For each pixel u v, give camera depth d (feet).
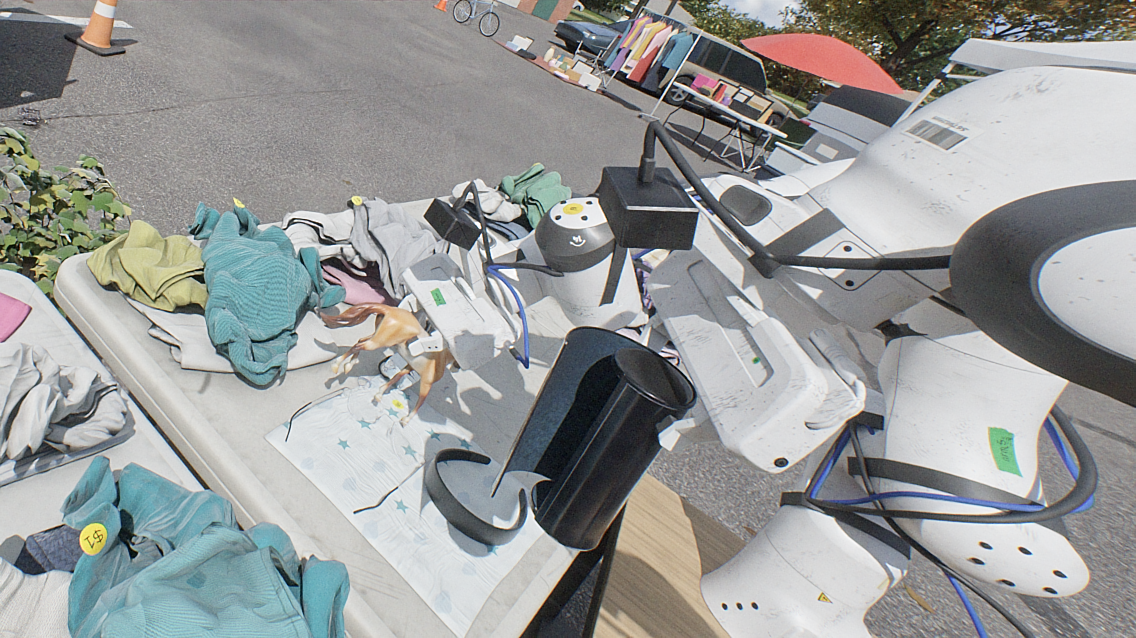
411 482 3.069
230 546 1.782
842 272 1.513
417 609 2.515
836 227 1.517
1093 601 9.228
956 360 2.905
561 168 19.340
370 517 2.803
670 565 3.723
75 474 2.473
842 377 1.449
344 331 3.924
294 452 2.954
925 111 1.504
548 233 2.809
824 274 1.531
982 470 2.894
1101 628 8.772
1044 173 1.369
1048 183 1.371
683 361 1.772
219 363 3.170
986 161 1.396
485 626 2.561
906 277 1.476
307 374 3.455
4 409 2.091
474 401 3.813
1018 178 1.380
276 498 2.712
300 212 4.649
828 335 1.528
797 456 1.489
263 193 10.240
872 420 3.214
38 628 1.796
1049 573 2.802
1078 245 1.133
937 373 2.946
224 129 12.006
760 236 1.638
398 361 3.649
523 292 3.104
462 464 3.307
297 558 2.219
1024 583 2.830
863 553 3.190
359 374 3.621
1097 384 1.153
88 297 3.349
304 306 3.518
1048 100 1.379
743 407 1.543
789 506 3.415
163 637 1.562
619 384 1.803
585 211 2.770
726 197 1.704
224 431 2.914
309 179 11.439
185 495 2.339
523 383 4.182
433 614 2.522
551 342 4.810
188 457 2.903
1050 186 1.371
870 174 1.522
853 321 1.539
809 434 1.469
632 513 3.989
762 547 3.459
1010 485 2.879
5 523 2.222
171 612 1.585
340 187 11.654
